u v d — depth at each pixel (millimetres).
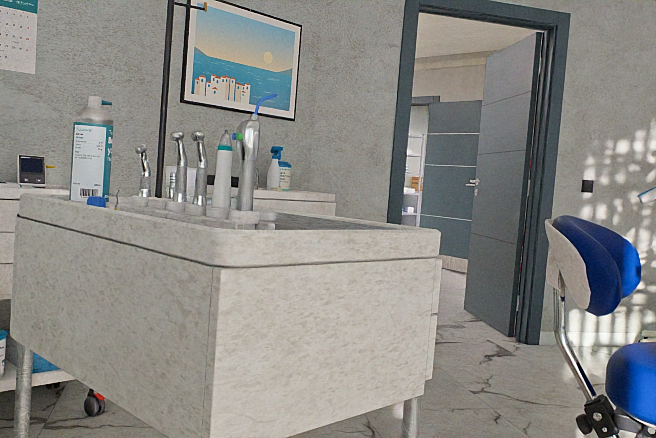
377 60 3700
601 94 4052
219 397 661
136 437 2194
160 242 729
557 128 3977
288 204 2952
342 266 777
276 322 708
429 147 7802
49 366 2302
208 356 660
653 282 4242
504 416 2693
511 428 2559
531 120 4106
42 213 970
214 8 3071
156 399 730
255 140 711
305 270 733
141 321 757
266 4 3320
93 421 2301
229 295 658
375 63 3698
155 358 733
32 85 2522
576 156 4042
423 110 11983
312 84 3608
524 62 4228
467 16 3866
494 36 6661
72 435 2168
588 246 1198
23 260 1021
